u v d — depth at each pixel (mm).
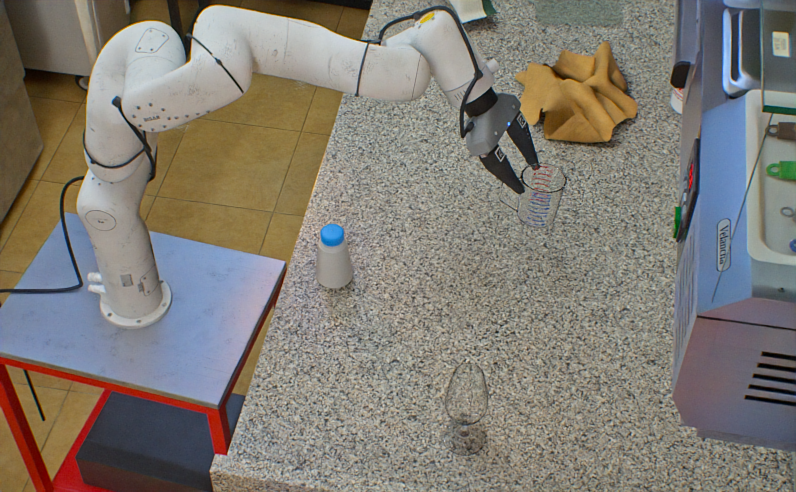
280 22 1694
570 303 1971
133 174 1941
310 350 1904
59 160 3429
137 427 2449
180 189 3355
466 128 1774
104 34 3498
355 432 1801
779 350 1250
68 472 2496
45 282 2180
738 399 1322
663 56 2396
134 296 2069
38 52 3489
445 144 2224
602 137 2209
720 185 1333
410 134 2242
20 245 3212
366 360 1891
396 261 2030
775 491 1741
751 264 1228
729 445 1792
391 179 2162
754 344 1250
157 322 2119
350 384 1860
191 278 2187
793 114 1022
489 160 1797
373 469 1759
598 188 2149
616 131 2249
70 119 3545
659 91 2325
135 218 1939
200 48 1636
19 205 3310
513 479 1749
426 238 2066
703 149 1391
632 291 1989
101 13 3448
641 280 2005
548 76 2269
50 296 2158
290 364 1885
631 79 2349
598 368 1883
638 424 1814
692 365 1294
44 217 3281
